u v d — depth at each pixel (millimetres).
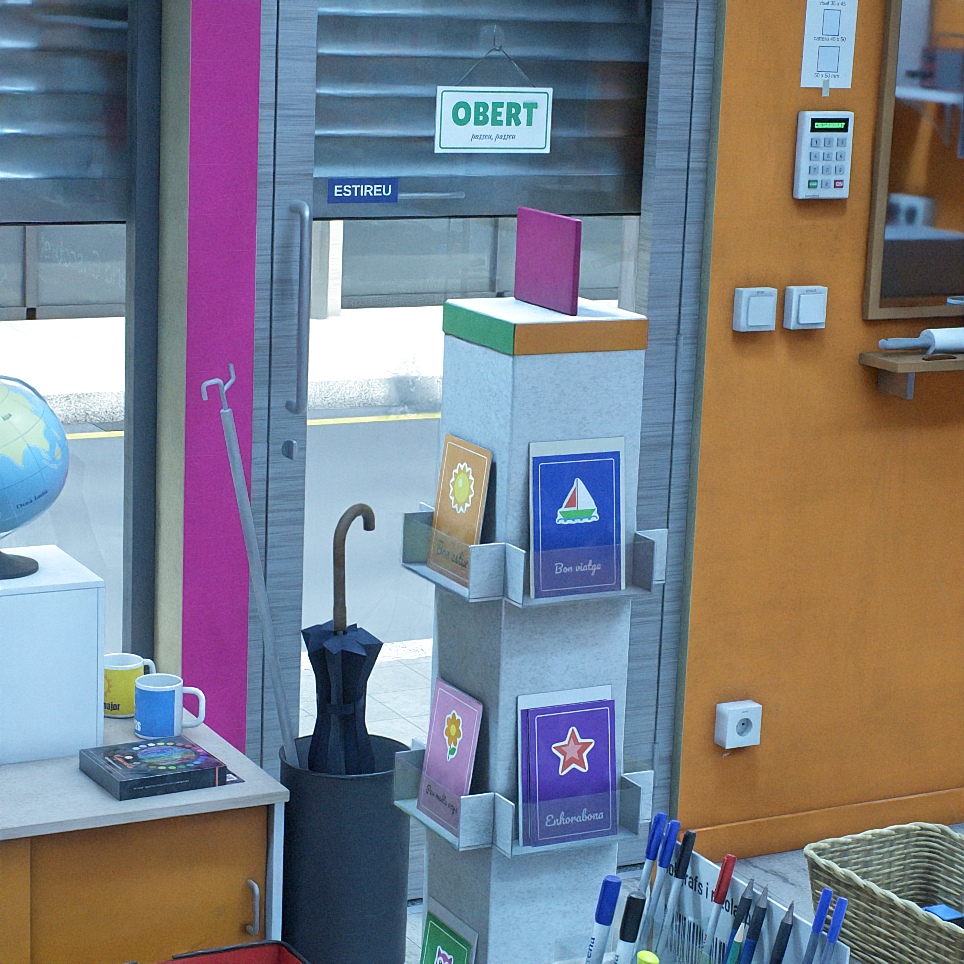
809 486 4992
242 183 4278
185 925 4007
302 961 3941
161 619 4487
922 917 2339
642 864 5044
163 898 3978
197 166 4232
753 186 4777
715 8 4688
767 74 4738
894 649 5186
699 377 4828
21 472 3977
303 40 4308
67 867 3887
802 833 5156
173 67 4255
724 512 4906
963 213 5002
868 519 5081
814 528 5020
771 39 4726
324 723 3983
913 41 4855
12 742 4061
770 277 4840
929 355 4929
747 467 4909
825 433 4983
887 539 5115
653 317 4767
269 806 4033
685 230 4762
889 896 2380
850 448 5020
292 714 4576
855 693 5161
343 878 4034
